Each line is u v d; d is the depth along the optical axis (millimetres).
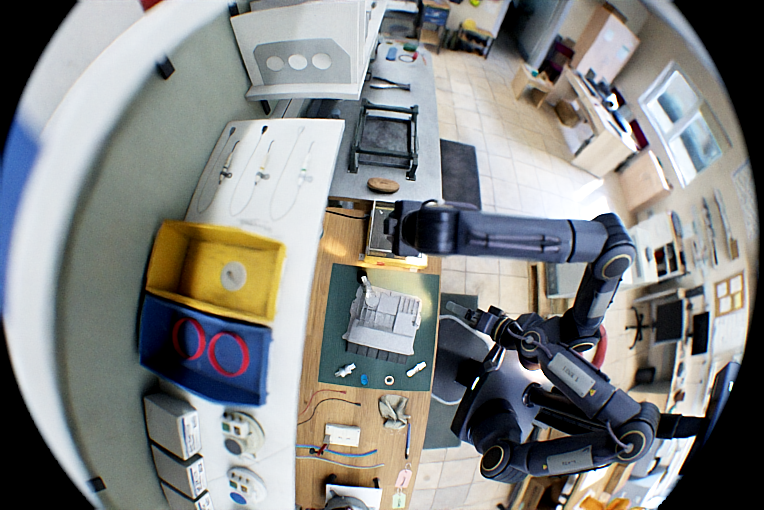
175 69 214
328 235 809
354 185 885
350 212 839
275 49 358
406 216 422
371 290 697
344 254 792
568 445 224
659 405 698
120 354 178
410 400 656
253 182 368
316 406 631
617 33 1060
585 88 1678
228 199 356
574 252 266
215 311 232
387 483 545
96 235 152
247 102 468
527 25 2538
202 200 353
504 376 571
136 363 209
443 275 1669
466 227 320
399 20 2544
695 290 755
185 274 308
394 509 498
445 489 1130
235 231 266
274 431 252
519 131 2220
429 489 1135
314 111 954
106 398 122
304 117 904
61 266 91
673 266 1249
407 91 1084
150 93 187
